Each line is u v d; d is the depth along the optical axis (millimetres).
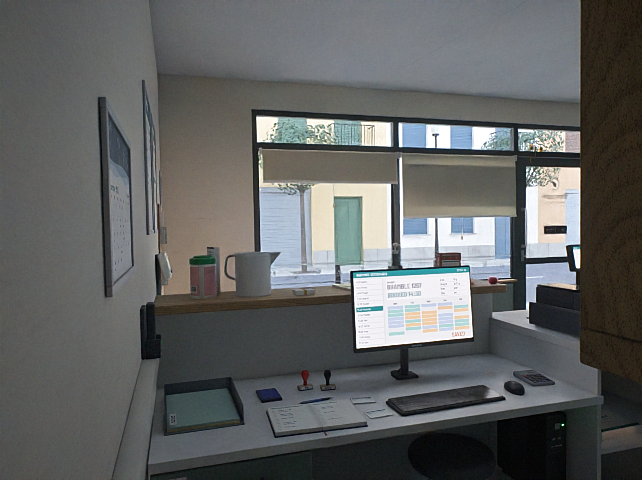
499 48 3600
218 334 2040
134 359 1262
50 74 468
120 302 988
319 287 2302
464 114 4914
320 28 3177
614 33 211
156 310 1831
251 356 2083
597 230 222
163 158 4085
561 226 5365
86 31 676
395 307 1932
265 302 1952
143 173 1847
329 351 2186
